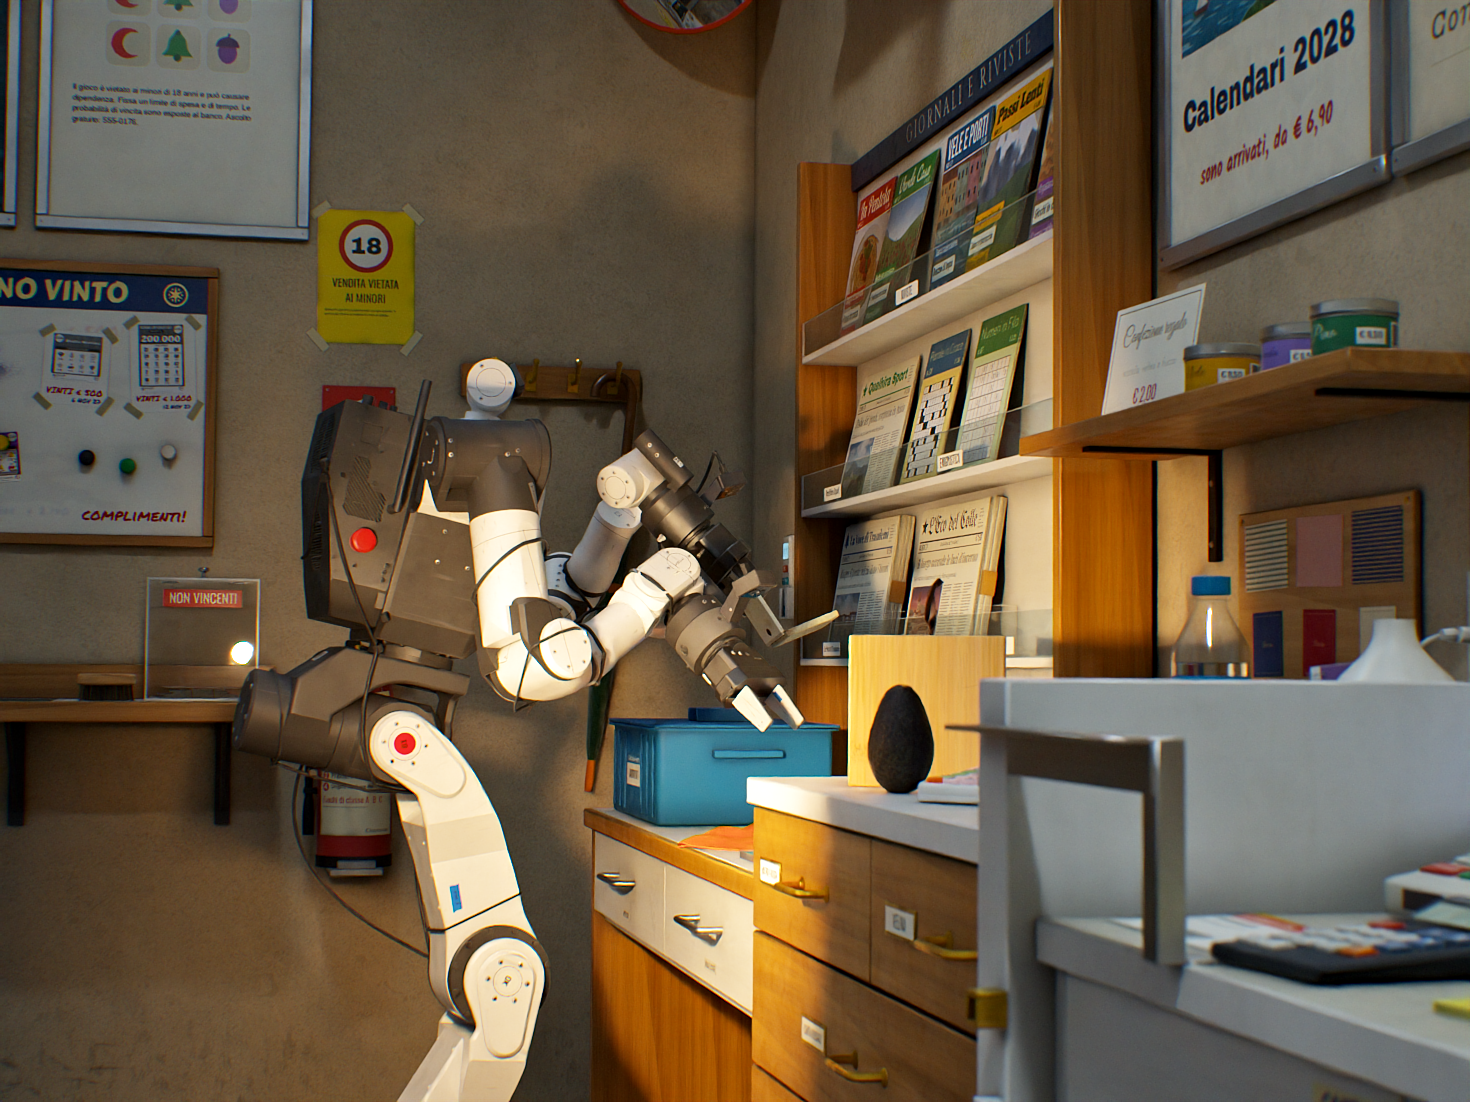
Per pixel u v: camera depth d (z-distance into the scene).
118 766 4.565
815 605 3.979
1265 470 2.487
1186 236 2.686
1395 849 1.579
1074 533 2.742
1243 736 1.558
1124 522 2.757
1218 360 2.276
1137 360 2.589
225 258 4.662
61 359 4.565
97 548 4.577
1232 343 2.274
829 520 3.992
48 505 4.547
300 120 4.698
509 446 2.917
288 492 4.667
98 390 4.579
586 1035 4.749
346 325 4.710
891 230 3.722
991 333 3.286
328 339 4.700
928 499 3.531
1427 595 2.149
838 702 3.979
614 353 4.835
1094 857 1.529
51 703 4.216
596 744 4.716
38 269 4.560
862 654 2.403
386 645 3.076
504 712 4.744
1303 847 1.563
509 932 3.091
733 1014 3.910
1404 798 1.582
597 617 2.975
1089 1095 1.454
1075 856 1.526
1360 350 1.912
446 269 4.764
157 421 4.603
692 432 4.865
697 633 3.005
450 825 3.059
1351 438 2.299
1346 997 1.162
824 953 2.267
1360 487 2.279
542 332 4.803
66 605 4.558
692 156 4.895
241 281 4.667
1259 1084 1.219
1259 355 2.290
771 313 4.745
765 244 4.810
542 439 2.938
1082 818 1.528
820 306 4.008
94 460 4.571
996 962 1.530
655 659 4.822
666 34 4.896
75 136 4.600
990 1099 1.511
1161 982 1.313
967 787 2.088
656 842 3.247
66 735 4.545
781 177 4.683
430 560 3.024
